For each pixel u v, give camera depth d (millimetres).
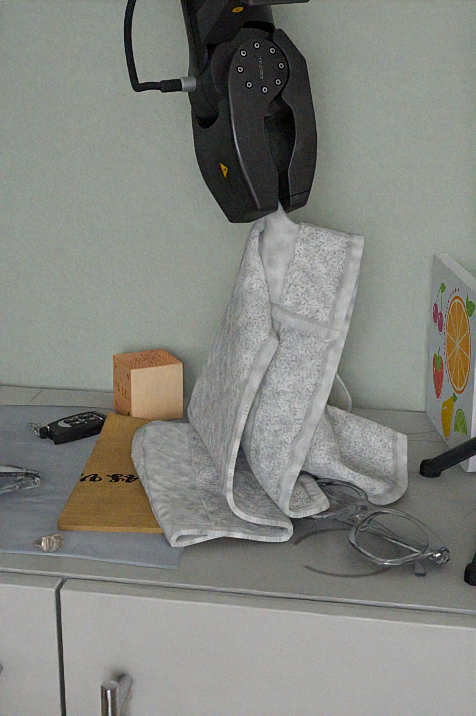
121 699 804
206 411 937
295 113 873
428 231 1111
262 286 882
